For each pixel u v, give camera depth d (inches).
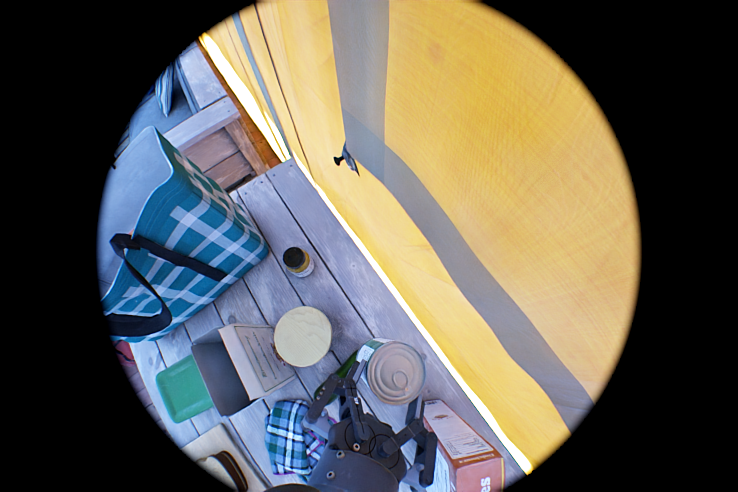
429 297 20.02
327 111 15.80
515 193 6.13
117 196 15.29
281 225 25.80
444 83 6.12
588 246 4.98
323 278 23.97
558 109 3.97
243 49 26.25
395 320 22.67
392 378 10.97
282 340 15.74
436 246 12.57
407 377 11.10
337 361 21.57
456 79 5.70
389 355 11.33
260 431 19.57
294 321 16.12
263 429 19.63
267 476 18.24
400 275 24.69
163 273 14.44
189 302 19.20
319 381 20.98
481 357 17.53
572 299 6.25
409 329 22.40
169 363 21.21
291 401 19.96
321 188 35.46
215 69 85.26
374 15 6.42
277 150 60.18
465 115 6.17
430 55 5.90
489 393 21.05
